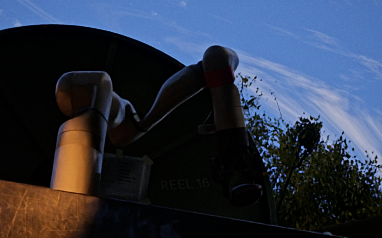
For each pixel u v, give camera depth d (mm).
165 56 4810
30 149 4290
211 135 4684
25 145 4294
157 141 4553
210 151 4622
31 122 4318
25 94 4462
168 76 4795
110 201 1302
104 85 1494
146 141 4531
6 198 1252
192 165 4536
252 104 18773
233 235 1335
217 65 1780
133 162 4360
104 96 1488
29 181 4131
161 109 1868
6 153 4236
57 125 4417
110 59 4694
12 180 4106
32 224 1242
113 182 4252
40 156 4286
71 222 1262
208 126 1787
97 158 1425
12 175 4180
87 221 1271
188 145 4600
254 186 1774
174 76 1854
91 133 1436
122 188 4252
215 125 1801
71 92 1486
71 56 4690
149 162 4389
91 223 1271
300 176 14197
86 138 1425
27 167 4229
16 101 4360
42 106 4453
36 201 1264
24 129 4340
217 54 1778
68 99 1489
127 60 4794
